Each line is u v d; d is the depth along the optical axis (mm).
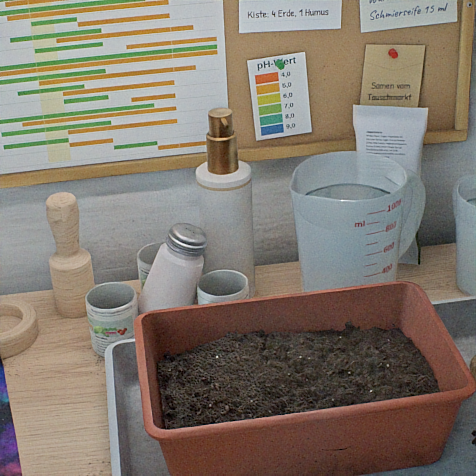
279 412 779
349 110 1007
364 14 953
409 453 759
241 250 972
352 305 855
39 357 935
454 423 823
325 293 847
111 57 936
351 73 986
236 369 804
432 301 994
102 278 1072
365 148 983
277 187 1049
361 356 809
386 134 973
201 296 924
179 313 832
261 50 958
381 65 983
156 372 839
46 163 981
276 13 939
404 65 987
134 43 933
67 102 952
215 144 922
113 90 954
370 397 771
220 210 944
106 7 910
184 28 933
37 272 1055
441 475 768
